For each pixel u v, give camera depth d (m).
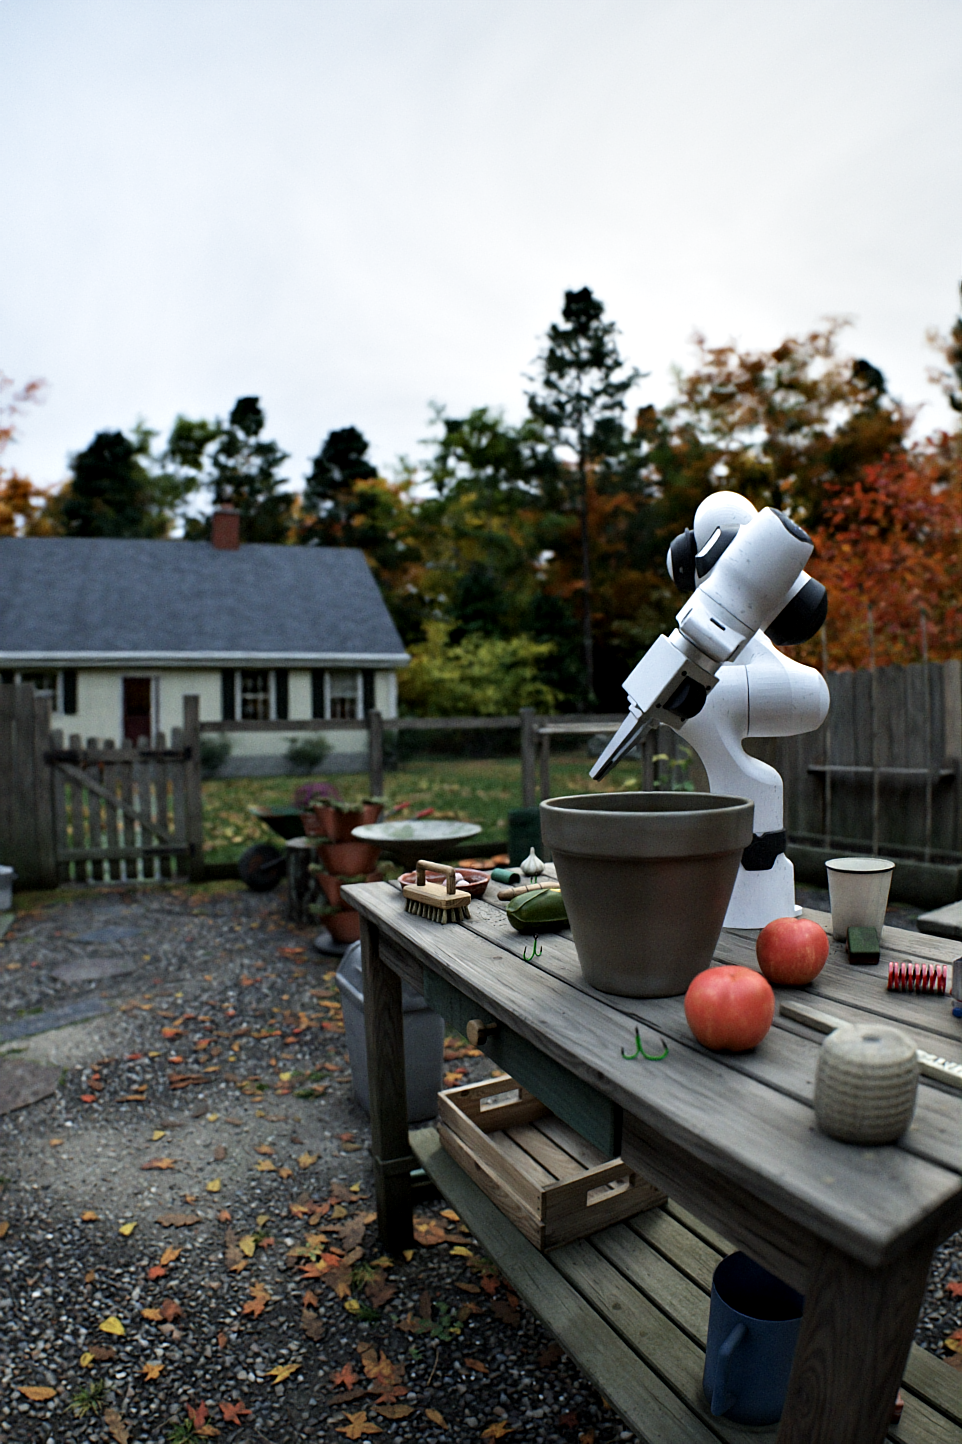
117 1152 1.666
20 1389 0.852
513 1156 1.318
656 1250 1.017
